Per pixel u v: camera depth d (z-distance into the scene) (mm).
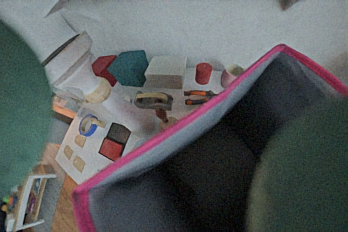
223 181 226
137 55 381
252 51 306
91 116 394
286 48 77
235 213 177
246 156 242
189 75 444
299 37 182
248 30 249
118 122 384
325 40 135
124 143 334
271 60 98
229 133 283
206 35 319
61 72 69
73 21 331
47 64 58
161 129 321
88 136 374
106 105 171
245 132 235
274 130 151
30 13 166
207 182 234
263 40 253
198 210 200
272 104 133
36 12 184
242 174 223
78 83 106
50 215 668
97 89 134
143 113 283
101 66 422
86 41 83
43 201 765
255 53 308
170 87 414
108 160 313
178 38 362
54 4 139
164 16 291
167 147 76
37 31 219
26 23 169
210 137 289
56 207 738
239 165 236
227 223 168
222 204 197
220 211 189
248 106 186
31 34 202
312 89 70
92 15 280
